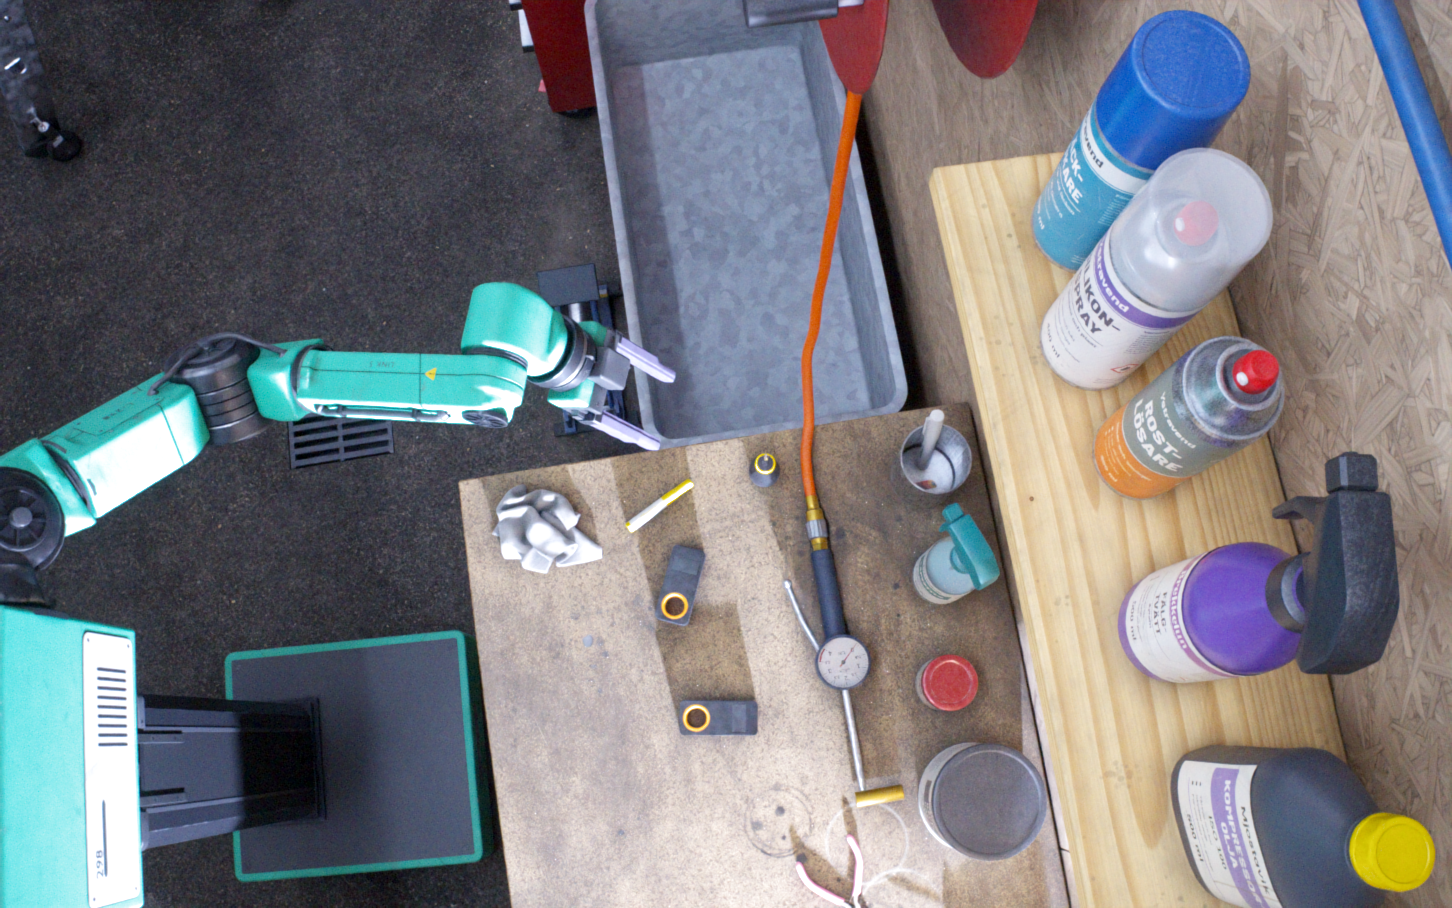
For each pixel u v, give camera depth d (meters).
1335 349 0.616
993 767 1.249
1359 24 0.541
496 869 2.135
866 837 1.326
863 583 1.397
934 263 1.536
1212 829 0.591
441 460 2.323
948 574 1.320
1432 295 0.523
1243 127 0.675
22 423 2.324
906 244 1.690
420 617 2.247
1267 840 0.526
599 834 1.322
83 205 2.447
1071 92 0.945
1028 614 0.681
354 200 2.457
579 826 1.323
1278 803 0.518
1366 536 0.452
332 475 2.311
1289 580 0.492
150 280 2.406
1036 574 0.679
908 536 1.412
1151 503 0.691
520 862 1.312
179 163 2.474
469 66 2.539
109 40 2.549
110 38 2.550
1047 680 0.665
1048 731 0.672
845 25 0.900
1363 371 0.591
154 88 2.519
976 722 1.360
